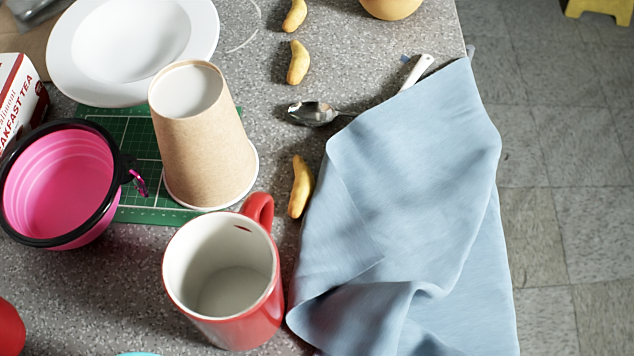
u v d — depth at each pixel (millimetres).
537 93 1711
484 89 1715
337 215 468
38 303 433
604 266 1396
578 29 1883
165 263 355
